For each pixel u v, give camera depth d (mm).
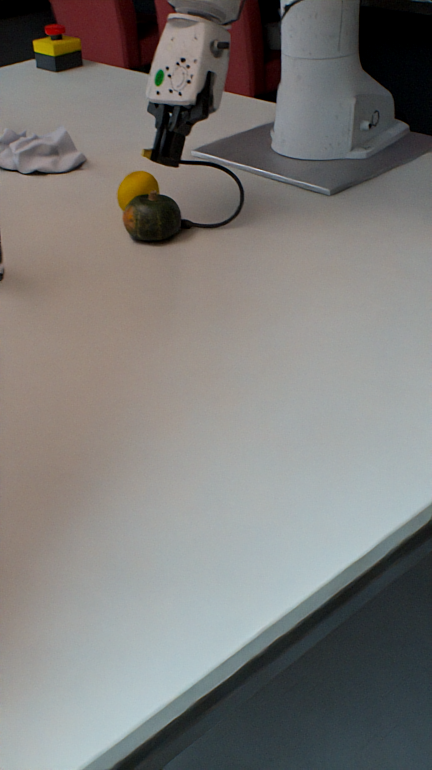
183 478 860
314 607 744
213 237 1296
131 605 732
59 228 1345
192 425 928
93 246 1289
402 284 1156
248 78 3467
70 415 952
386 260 1213
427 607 1538
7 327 1110
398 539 800
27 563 776
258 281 1180
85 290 1181
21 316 1131
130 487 852
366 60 3817
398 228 1294
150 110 1311
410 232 1281
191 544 786
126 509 827
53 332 1095
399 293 1137
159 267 1226
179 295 1158
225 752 1329
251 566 761
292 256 1235
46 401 975
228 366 1016
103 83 1963
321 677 1430
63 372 1021
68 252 1277
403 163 1493
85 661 687
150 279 1198
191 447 898
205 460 880
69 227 1347
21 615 728
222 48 1228
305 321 1090
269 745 1335
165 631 708
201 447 897
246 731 1356
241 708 1389
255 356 1031
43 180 1508
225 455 885
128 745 640
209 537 792
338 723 1360
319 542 781
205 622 714
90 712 650
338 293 1144
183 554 776
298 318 1097
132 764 676
